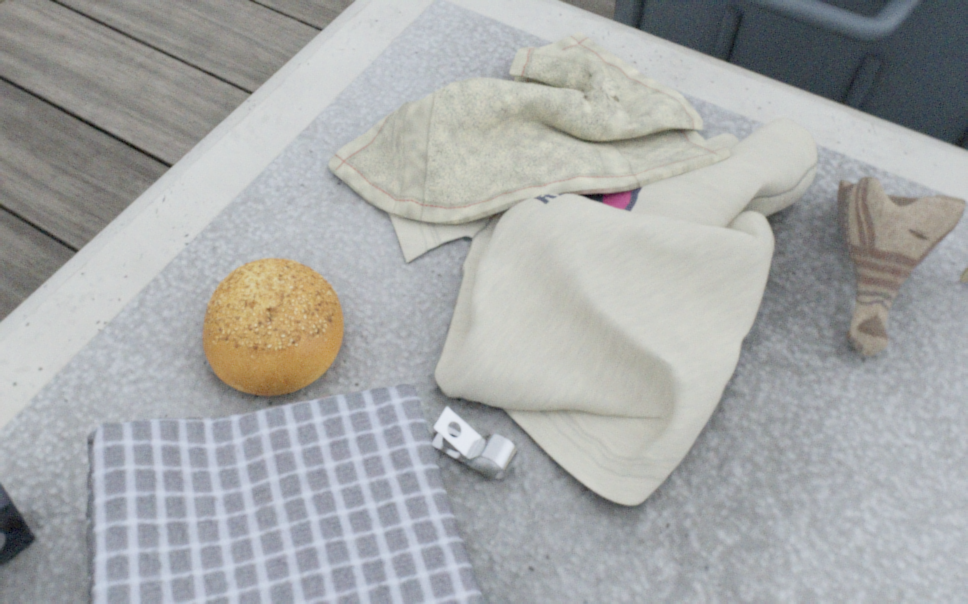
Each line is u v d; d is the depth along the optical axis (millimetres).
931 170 598
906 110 783
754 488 457
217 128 630
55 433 476
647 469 442
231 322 480
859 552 436
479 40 681
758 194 540
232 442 408
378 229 564
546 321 501
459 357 479
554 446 467
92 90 1538
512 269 512
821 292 534
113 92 1535
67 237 1335
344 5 1689
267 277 494
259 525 379
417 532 374
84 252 559
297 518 380
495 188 564
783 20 767
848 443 473
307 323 480
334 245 556
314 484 390
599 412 474
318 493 387
